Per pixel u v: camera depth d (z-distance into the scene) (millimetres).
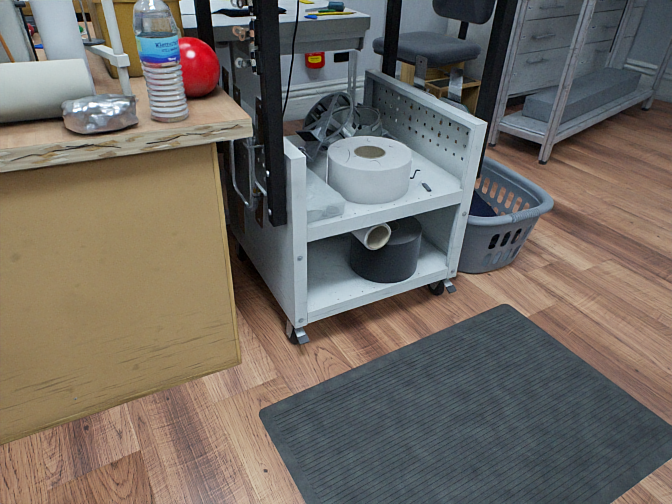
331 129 1685
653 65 3524
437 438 1230
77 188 965
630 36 3561
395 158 1328
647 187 2408
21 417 1181
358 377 1380
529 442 1229
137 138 943
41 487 1112
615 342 1532
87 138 907
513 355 1468
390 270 1457
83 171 954
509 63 2525
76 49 1008
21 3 966
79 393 1218
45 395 1178
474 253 1710
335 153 1345
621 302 1691
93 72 1247
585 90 2825
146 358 1253
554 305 1667
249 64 981
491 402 1324
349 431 1237
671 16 3365
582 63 3428
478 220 1589
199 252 1161
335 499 1097
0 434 1179
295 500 1097
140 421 1253
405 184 1348
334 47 1654
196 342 1299
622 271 1838
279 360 1430
